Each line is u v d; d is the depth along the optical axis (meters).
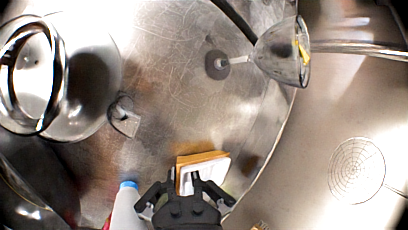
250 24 0.183
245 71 0.226
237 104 0.241
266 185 0.276
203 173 0.222
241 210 0.299
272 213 0.215
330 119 0.174
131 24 0.100
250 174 0.250
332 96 0.175
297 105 0.273
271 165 0.291
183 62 0.157
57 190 0.050
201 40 0.158
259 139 0.266
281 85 0.250
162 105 0.162
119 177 0.153
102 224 0.145
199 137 0.215
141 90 0.140
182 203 0.106
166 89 0.158
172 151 0.194
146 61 0.131
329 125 0.174
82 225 0.110
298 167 0.218
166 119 0.172
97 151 0.124
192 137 0.207
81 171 0.111
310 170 0.186
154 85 0.147
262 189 0.280
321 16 0.177
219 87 0.204
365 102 0.084
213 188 0.135
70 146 0.096
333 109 0.170
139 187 0.179
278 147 0.293
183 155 0.209
